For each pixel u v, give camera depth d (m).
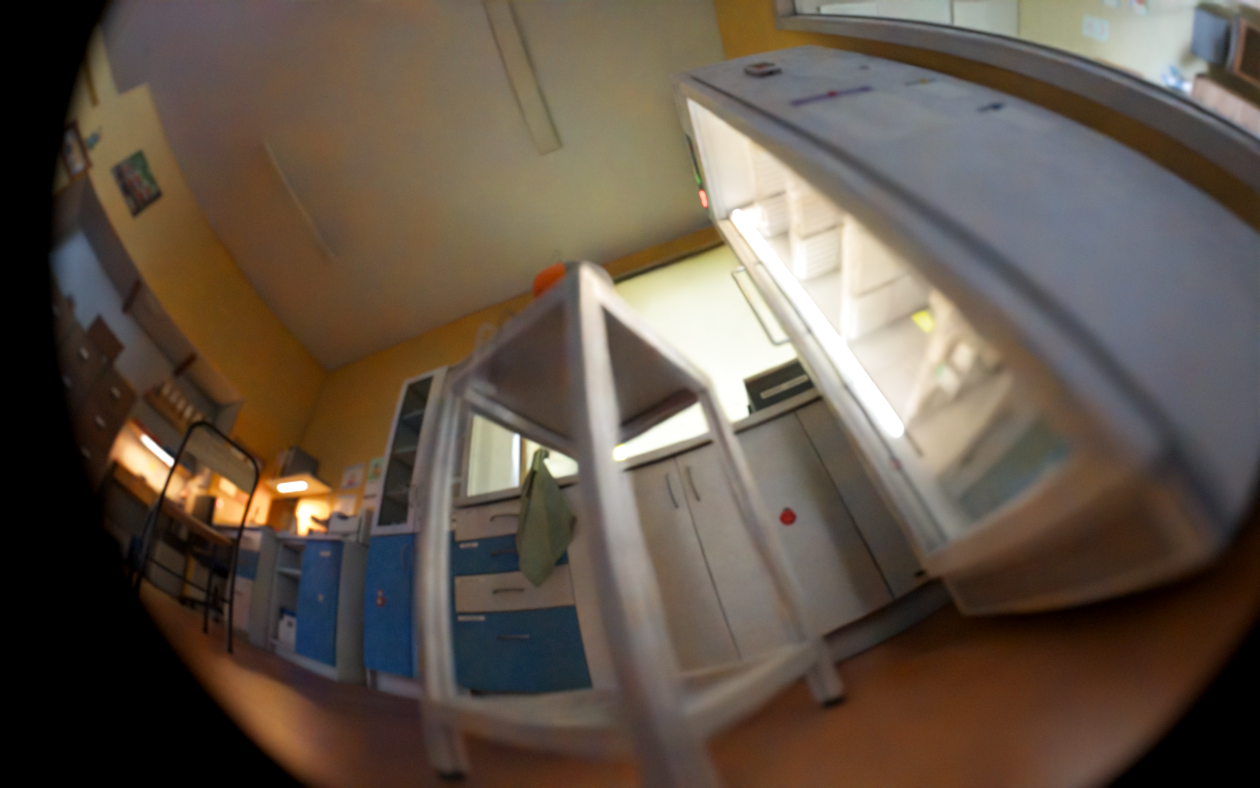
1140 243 0.253
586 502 0.338
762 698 0.245
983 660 0.228
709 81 1.078
